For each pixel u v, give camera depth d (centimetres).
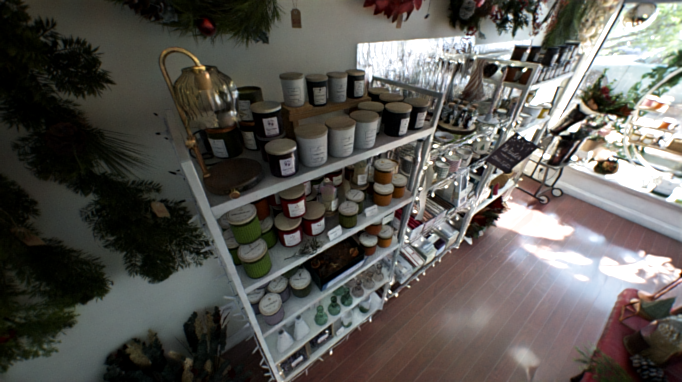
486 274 192.6
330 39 92.4
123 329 100.2
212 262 110.6
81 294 69.0
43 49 42.3
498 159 141.6
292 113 66.3
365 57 104.9
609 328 92.4
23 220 51.2
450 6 121.2
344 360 144.3
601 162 259.4
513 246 216.0
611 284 185.9
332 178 105.6
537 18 170.0
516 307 171.0
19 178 61.5
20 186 59.1
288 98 66.0
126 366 98.0
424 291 180.5
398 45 112.4
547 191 283.7
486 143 145.3
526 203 265.4
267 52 81.5
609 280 188.7
